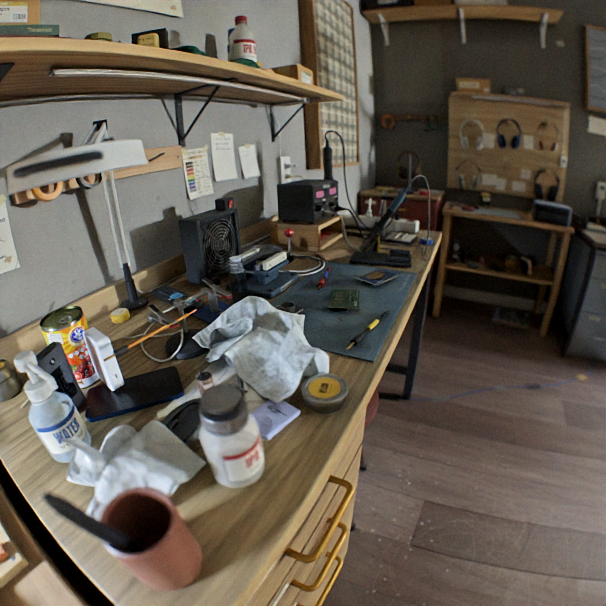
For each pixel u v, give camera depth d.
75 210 0.604
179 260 0.870
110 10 0.516
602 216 1.666
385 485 1.092
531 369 1.585
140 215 0.760
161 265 0.817
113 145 0.257
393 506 1.006
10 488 0.355
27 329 0.524
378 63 2.021
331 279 0.793
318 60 1.255
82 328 0.438
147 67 0.481
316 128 1.360
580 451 1.033
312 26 1.157
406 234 1.094
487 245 2.194
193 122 0.772
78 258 0.632
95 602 0.223
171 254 0.876
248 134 1.060
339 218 1.105
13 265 0.497
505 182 1.931
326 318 0.621
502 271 1.926
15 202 0.474
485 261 2.104
